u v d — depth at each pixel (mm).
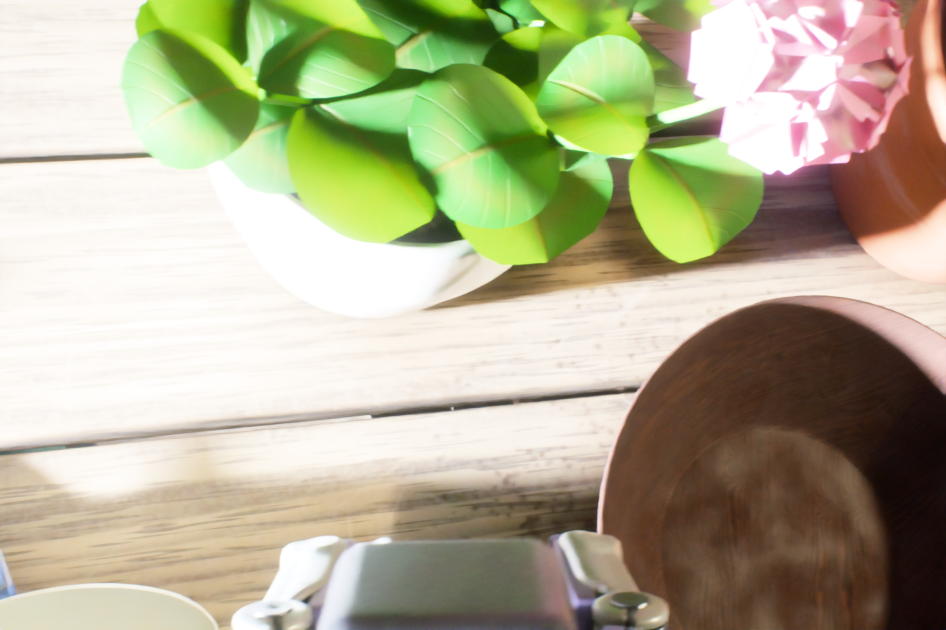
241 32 277
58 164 420
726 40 206
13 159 425
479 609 102
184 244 422
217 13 275
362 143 290
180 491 398
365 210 284
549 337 444
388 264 334
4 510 384
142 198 423
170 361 409
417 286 352
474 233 310
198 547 394
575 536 216
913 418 442
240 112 258
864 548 445
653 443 417
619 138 264
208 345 414
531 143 294
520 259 318
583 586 194
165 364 408
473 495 420
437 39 317
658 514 429
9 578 366
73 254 412
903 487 449
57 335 403
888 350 432
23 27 432
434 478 419
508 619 100
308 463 410
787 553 438
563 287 451
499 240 315
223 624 389
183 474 400
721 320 405
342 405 419
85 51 435
